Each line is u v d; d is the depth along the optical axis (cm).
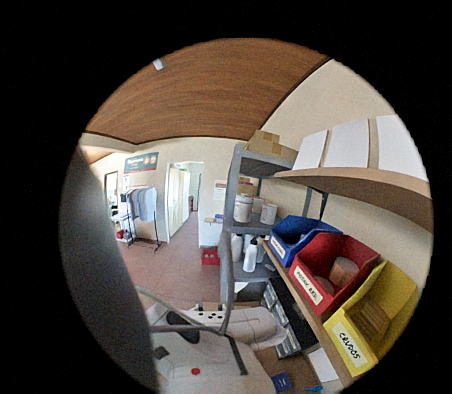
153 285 138.1
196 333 5.9
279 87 50.5
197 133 180.8
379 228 18.6
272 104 82.2
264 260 81.3
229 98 77.5
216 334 7.4
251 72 34.8
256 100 79.1
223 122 140.6
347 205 32.0
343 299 16.7
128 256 170.3
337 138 17.5
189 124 136.8
